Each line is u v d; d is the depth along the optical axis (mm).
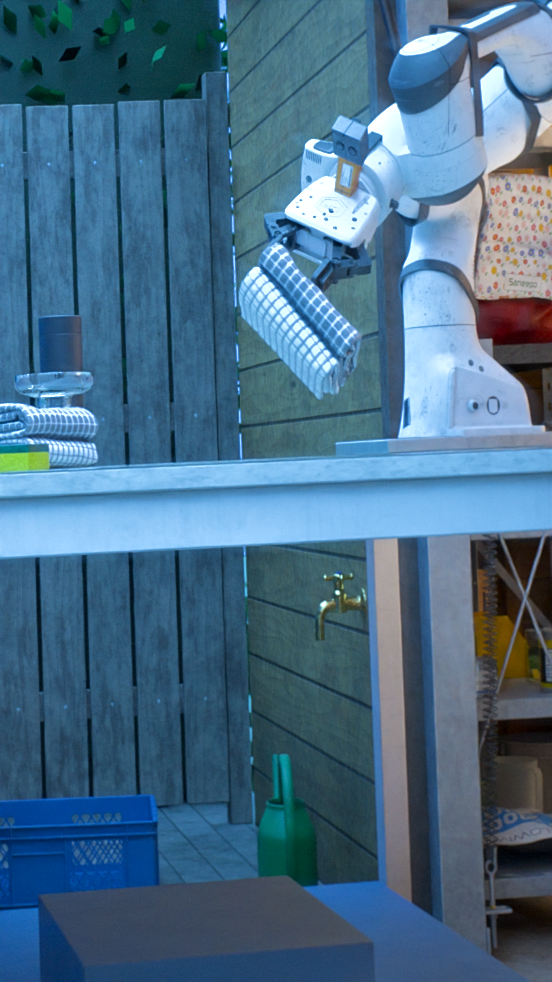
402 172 2630
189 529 1938
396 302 4364
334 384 2468
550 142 5586
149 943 2571
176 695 5960
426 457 1966
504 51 2692
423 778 4309
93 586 5954
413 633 4325
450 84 2559
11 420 2682
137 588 5966
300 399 5214
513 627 4823
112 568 5962
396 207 2607
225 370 6052
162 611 5970
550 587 6038
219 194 6081
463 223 3094
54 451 2684
